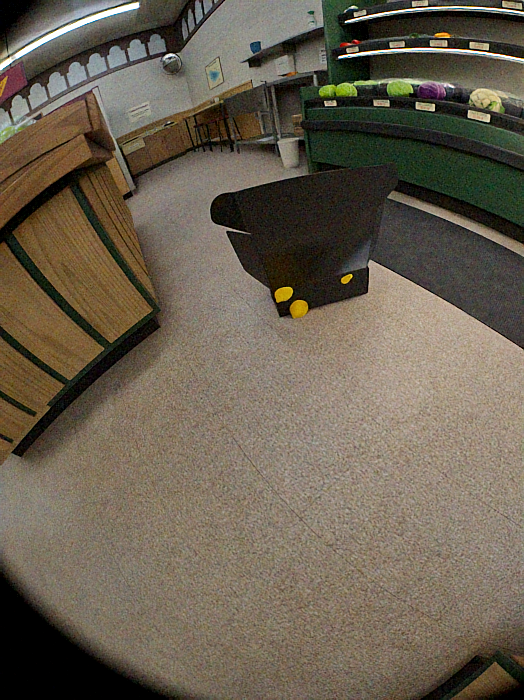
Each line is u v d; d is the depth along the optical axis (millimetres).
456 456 458
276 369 664
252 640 158
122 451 471
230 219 454
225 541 347
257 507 412
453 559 288
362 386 613
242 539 355
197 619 175
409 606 223
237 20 1696
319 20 1315
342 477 459
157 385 632
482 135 788
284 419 564
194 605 205
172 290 944
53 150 209
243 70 2417
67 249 377
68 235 365
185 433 532
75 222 368
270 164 2207
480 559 270
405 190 1398
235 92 2875
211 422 558
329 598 257
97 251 454
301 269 643
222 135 4051
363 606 238
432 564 290
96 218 423
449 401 556
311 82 1956
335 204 483
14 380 297
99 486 376
